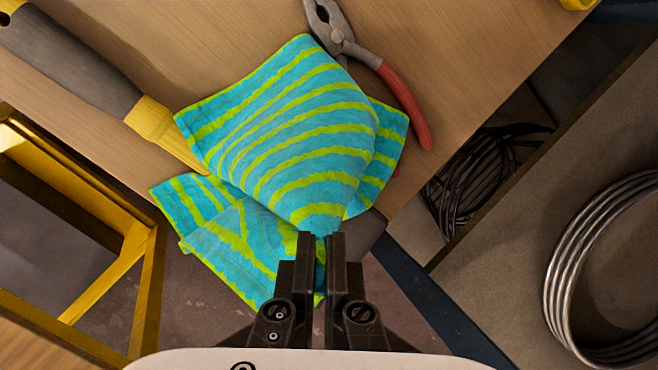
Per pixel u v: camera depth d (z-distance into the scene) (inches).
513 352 29.54
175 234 49.78
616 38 31.98
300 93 11.97
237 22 13.08
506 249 26.51
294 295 5.81
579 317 30.37
